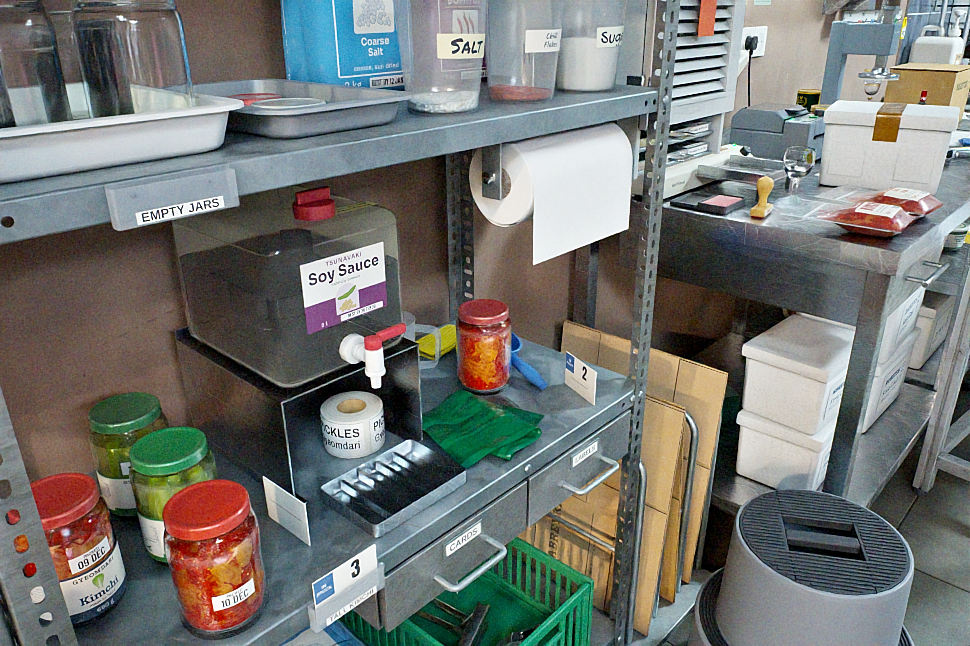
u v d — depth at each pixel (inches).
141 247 40.54
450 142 30.64
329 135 28.21
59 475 30.95
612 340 66.61
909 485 82.53
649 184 45.03
